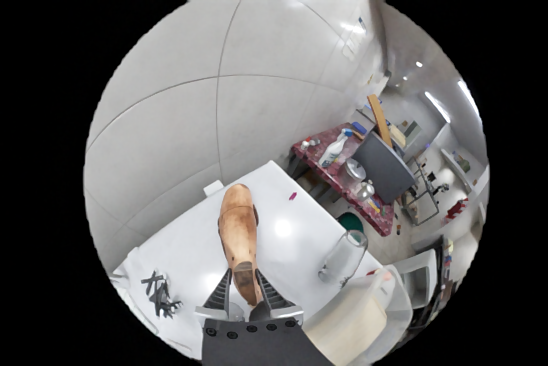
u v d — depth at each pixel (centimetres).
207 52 12.0
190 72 13.1
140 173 16.1
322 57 32.7
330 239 29.9
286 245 26.1
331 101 70.7
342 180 68.4
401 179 57.6
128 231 14.9
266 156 64.5
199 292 13.7
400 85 126.6
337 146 61.2
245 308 14.9
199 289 14.1
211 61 14.5
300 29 17.4
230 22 8.2
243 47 16.0
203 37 8.2
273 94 35.6
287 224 29.3
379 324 9.9
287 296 18.9
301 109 54.7
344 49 33.0
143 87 6.6
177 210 36.0
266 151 60.8
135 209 17.3
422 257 52.5
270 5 6.9
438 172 223.7
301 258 25.1
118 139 6.7
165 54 5.5
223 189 29.5
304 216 31.9
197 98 19.2
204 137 28.6
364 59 49.7
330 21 16.0
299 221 30.7
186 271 15.2
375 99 54.4
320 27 18.3
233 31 10.8
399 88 146.9
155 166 19.8
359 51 39.1
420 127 295.0
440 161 209.3
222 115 28.3
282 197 33.3
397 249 139.9
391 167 60.1
